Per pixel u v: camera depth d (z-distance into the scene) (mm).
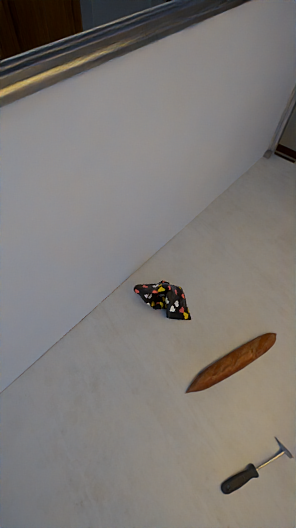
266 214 1217
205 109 762
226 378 848
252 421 788
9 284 580
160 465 728
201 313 960
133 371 852
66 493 692
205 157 934
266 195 1281
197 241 1127
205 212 1213
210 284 1022
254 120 1071
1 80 328
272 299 996
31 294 654
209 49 629
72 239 651
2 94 341
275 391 832
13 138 411
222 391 828
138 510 679
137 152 647
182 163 839
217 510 683
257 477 709
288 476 723
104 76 466
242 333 926
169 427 775
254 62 816
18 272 579
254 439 765
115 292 994
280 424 786
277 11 751
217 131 891
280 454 736
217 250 1105
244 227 1173
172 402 809
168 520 671
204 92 712
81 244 689
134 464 728
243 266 1068
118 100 517
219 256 1090
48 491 693
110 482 706
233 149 1080
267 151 1413
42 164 473
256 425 783
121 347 890
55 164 493
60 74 376
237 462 736
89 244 715
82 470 718
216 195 1240
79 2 2252
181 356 880
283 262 1083
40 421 774
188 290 1006
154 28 456
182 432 769
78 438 755
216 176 1109
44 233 571
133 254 946
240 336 920
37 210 523
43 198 517
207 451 747
